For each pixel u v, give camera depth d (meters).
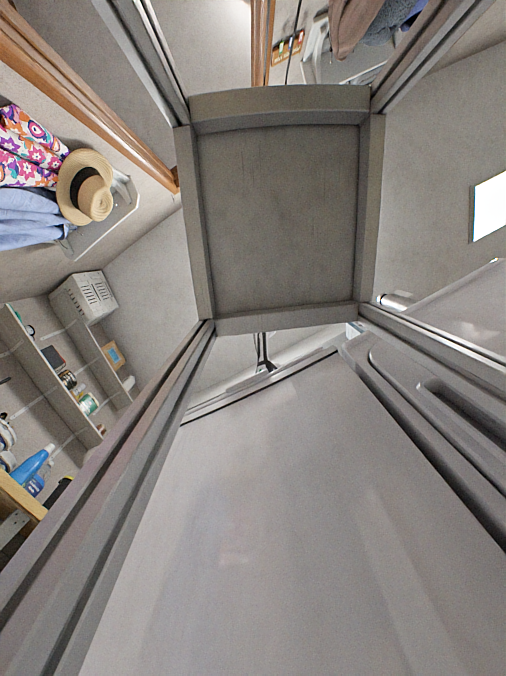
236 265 0.376
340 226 0.358
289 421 0.409
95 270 1.745
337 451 0.300
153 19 0.147
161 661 0.175
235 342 2.180
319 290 0.399
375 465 0.252
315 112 0.268
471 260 1.963
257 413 0.480
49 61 0.404
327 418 0.365
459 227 1.834
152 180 1.088
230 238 0.359
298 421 0.396
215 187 0.327
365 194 0.312
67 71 0.453
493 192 1.665
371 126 0.271
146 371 2.257
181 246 1.815
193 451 0.466
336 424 0.344
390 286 2.038
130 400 1.880
